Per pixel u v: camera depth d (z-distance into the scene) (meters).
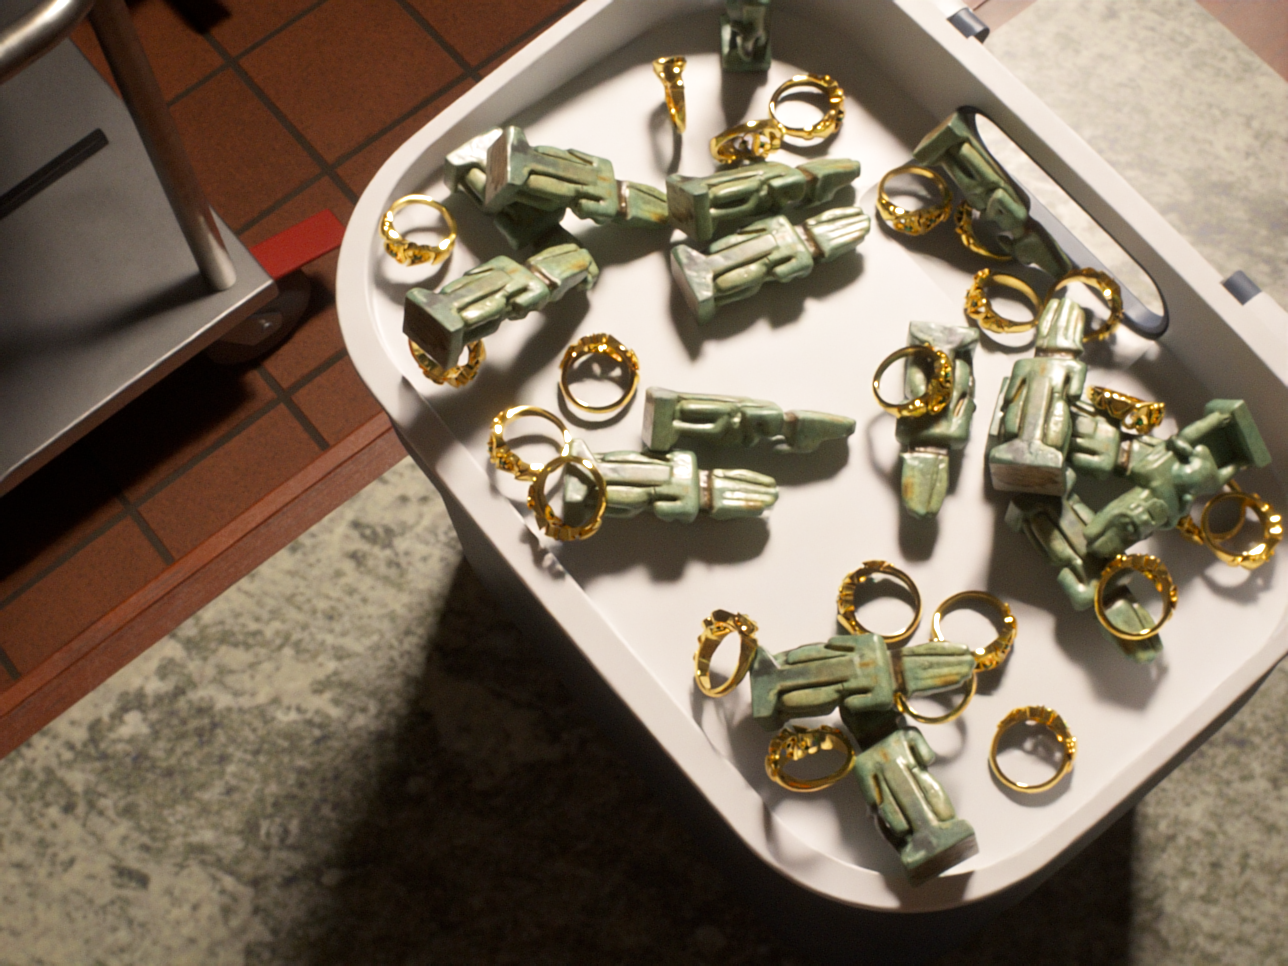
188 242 1.461
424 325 0.554
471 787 0.732
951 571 0.555
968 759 0.534
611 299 0.593
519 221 0.587
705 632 0.539
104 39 1.231
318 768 0.737
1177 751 0.513
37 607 1.591
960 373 0.564
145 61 1.270
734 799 0.528
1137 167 0.823
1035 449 0.536
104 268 1.534
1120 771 0.514
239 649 0.756
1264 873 0.706
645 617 0.554
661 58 0.605
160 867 0.724
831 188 0.593
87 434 1.650
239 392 1.659
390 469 0.783
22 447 1.477
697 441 0.574
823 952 0.650
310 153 1.749
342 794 0.733
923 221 0.594
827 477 0.568
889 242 0.597
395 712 0.744
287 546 0.772
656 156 0.611
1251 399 0.557
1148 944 0.698
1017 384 0.549
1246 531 0.556
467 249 0.601
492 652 0.752
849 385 0.579
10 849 0.729
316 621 0.760
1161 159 0.824
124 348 1.506
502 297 0.560
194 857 0.725
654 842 0.721
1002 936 0.702
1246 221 0.811
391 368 0.581
